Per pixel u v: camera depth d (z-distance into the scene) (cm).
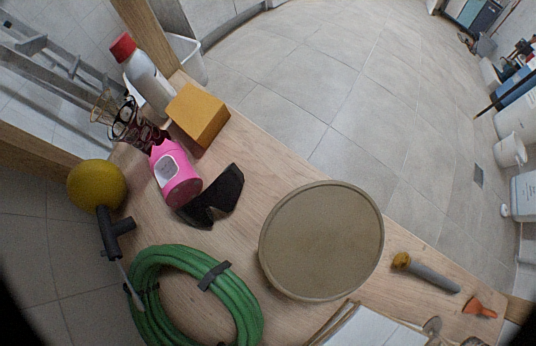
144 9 22.7
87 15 34.9
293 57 73.3
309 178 26.8
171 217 25.1
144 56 23.5
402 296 14.2
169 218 25.0
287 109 61.6
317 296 12.4
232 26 89.4
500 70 55.2
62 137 26.1
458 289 9.3
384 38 79.6
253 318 13.0
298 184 26.6
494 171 34.5
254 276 20.3
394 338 8.5
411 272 16.0
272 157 28.9
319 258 14.6
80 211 20.5
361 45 75.9
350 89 63.4
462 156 43.7
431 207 39.0
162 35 31.6
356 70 67.9
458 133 48.7
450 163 44.0
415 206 40.9
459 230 30.8
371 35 80.6
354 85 64.2
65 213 15.1
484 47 67.1
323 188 18.0
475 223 28.9
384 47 75.4
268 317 16.4
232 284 16.6
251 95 65.7
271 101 63.7
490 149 40.1
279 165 28.2
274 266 14.7
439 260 15.1
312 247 15.3
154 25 27.8
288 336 14.1
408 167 47.4
